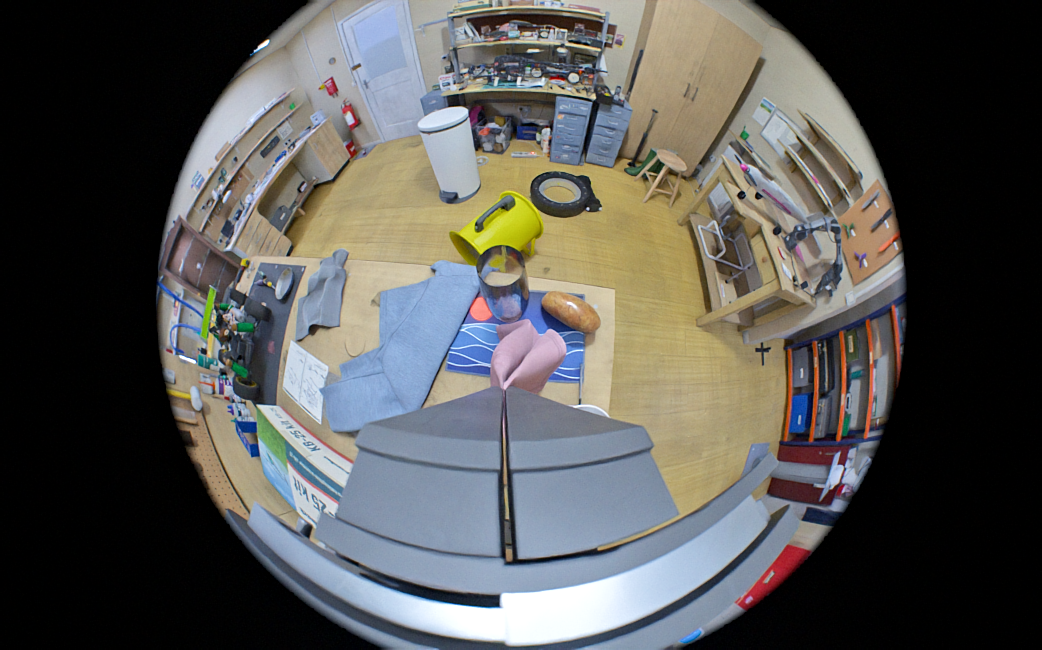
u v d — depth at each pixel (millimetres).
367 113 1510
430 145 1069
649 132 1460
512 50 1052
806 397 743
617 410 1105
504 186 1636
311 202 1690
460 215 1521
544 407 58
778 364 1169
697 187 1860
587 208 1506
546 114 1787
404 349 336
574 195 1616
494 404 61
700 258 1490
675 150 1543
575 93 1062
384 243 1433
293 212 1404
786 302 816
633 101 1206
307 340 343
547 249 1435
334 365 333
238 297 263
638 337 1253
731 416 1048
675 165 1256
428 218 1512
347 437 284
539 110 1746
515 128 1908
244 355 207
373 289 394
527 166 1741
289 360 316
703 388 1136
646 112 1268
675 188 1462
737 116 904
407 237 1451
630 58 945
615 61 1027
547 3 449
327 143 1347
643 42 647
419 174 1713
